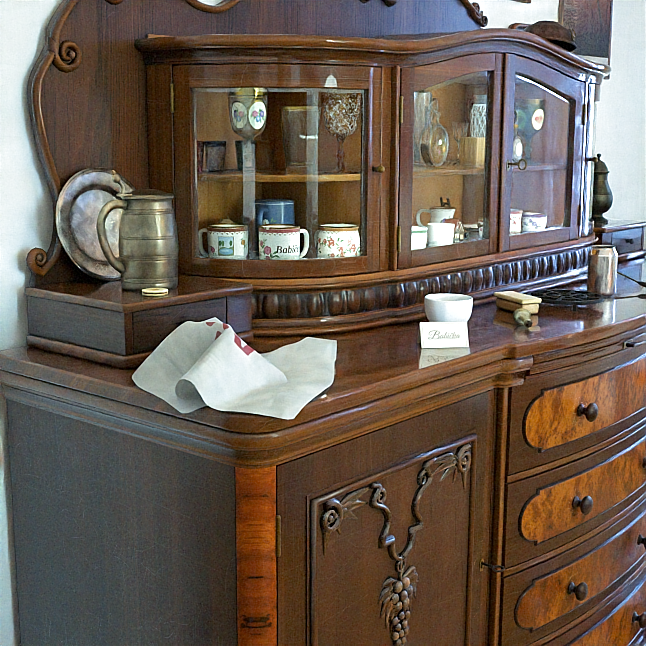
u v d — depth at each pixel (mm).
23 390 1783
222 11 2096
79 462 1721
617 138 3636
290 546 1532
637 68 3692
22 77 1812
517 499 2000
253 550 1491
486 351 1837
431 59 2062
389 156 2022
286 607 1542
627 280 2676
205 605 1562
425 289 2141
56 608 1827
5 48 1780
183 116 1929
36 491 1816
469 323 2081
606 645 2324
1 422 1864
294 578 1548
